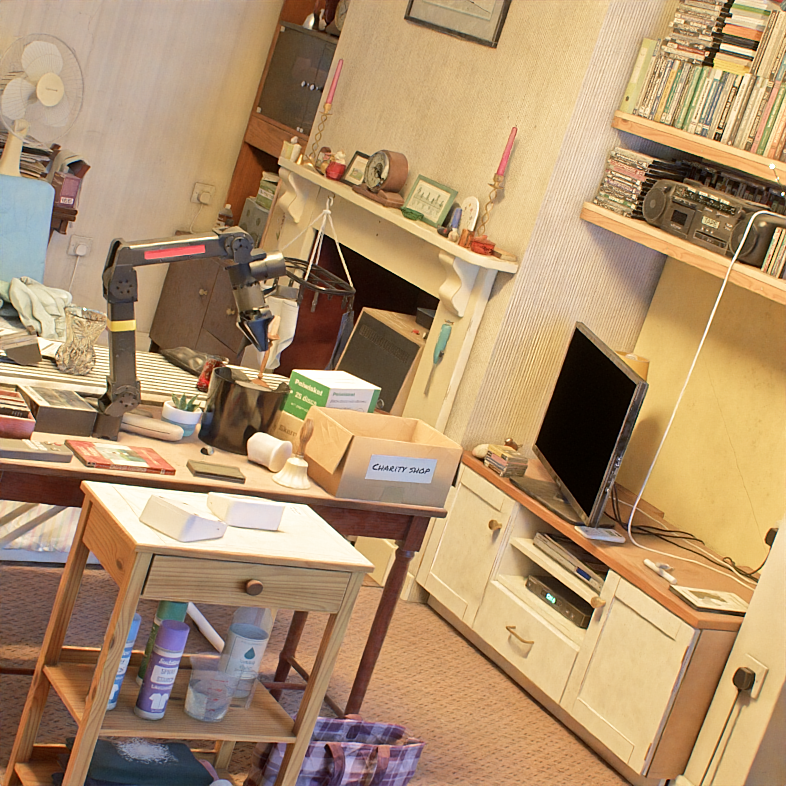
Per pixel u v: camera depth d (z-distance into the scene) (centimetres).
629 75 517.6
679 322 536.0
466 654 519.1
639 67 514.0
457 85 571.4
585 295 538.2
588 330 517.6
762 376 501.4
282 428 416.6
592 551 475.0
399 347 570.8
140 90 740.0
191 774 357.9
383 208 571.5
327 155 623.6
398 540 405.7
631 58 515.9
